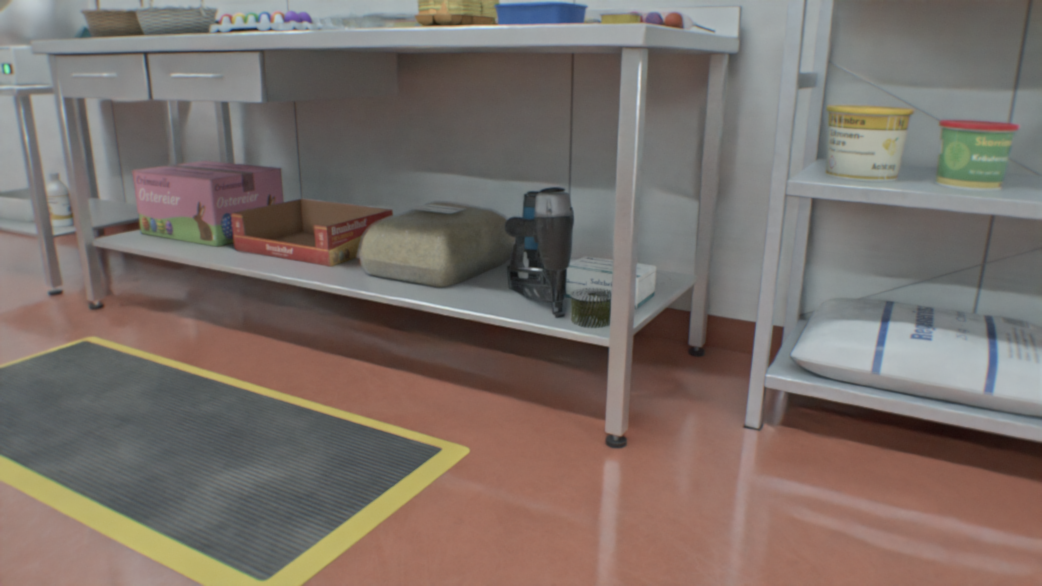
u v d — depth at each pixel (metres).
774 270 1.611
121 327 2.349
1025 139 1.718
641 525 1.362
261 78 1.858
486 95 2.386
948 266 1.869
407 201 2.648
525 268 1.867
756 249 2.096
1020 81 1.694
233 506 1.385
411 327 2.376
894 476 1.526
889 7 1.785
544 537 1.325
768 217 1.588
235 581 1.187
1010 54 1.690
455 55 2.403
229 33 1.831
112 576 1.202
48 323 2.377
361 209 2.427
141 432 1.657
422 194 2.608
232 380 1.953
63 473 1.483
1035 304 1.795
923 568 1.240
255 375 1.999
